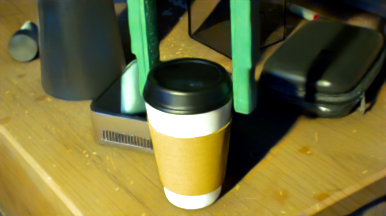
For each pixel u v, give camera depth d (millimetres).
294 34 705
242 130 639
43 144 629
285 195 558
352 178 574
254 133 634
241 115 661
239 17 476
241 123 649
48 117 668
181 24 838
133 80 652
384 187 589
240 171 586
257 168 589
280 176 579
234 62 493
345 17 839
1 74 744
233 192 563
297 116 657
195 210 545
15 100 697
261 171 586
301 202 550
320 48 674
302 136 628
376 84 703
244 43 482
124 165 599
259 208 545
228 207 547
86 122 658
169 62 525
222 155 524
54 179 585
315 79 631
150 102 498
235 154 607
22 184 713
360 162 592
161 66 520
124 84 646
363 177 575
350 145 614
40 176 595
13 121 664
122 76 660
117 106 614
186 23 840
